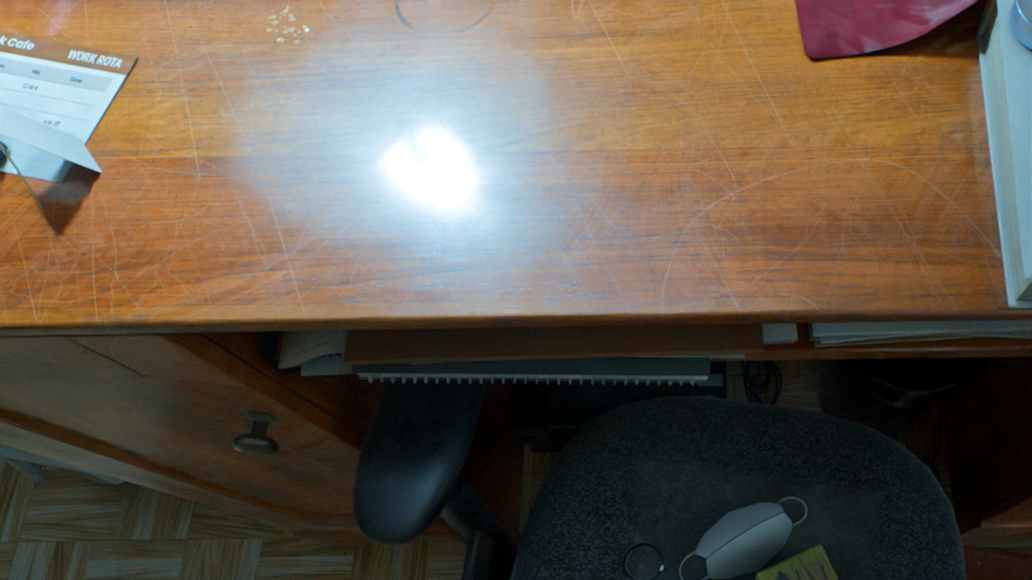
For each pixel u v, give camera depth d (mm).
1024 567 1057
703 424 680
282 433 560
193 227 378
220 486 747
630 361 453
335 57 413
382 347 429
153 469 663
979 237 372
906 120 395
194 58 414
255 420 513
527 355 427
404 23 420
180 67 412
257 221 379
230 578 1070
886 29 408
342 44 416
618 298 362
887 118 396
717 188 382
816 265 367
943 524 651
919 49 411
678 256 370
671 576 634
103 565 1077
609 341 430
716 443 672
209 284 367
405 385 545
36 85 407
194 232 377
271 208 381
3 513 1104
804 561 568
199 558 1079
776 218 376
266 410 509
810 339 461
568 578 634
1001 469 907
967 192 380
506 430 1032
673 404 694
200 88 407
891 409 953
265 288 366
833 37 408
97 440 593
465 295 364
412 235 375
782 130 394
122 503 1107
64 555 1083
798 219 376
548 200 381
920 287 363
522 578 641
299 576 1069
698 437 675
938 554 638
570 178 385
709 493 656
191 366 432
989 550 1065
